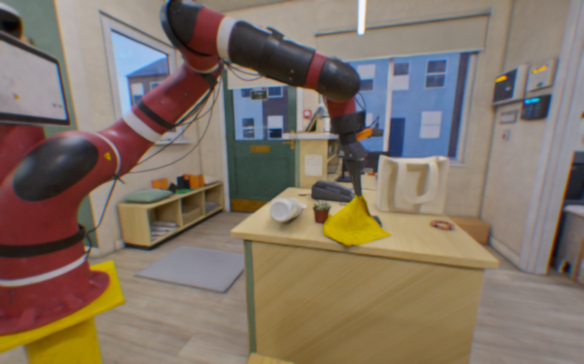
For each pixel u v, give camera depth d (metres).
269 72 0.524
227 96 2.994
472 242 0.642
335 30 2.464
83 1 1.821
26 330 0.434
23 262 0.441
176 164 2.846
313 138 1.264
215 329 1.265
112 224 2.120
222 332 1.245
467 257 0.563
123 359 1.095
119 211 2.149
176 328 1.273
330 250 0.663
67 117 0.566
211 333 1.239
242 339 1.201
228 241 2.347
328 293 0.691
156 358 1.099
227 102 3.010
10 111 0.418
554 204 1.648
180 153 2.903
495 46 2.178
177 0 0.492
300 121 2.786
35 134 0.456
